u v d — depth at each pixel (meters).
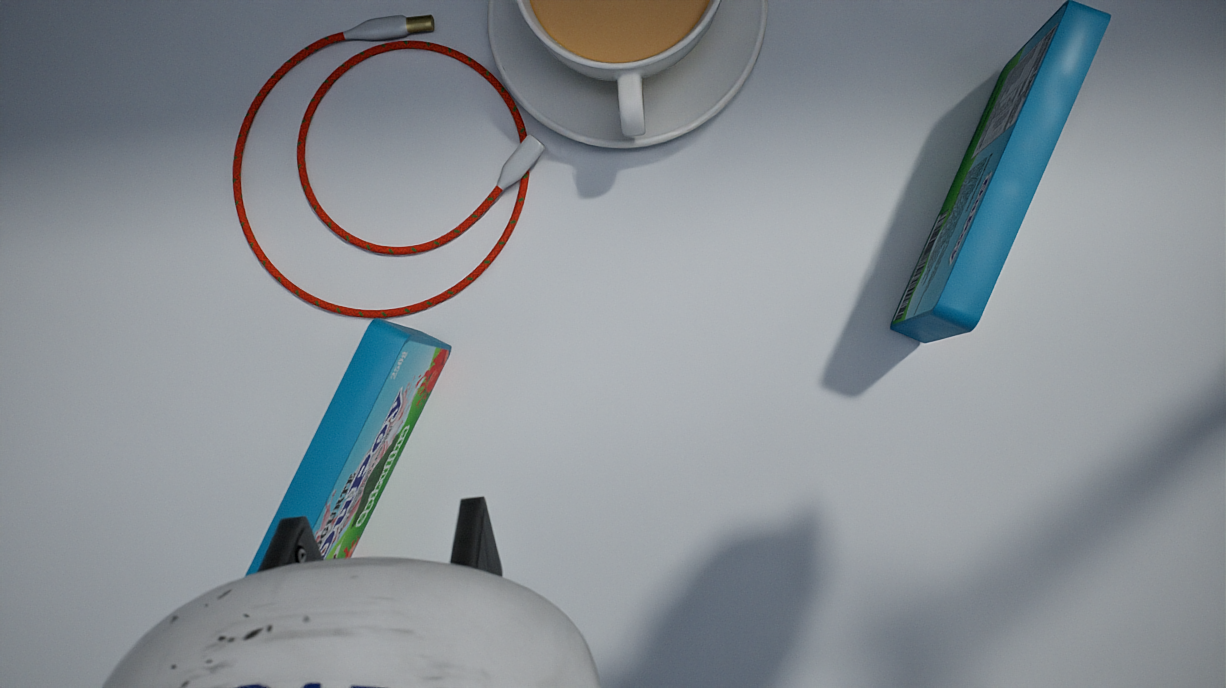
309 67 0.471
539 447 0.442
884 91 0.439
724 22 0.441
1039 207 0.427
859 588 0.421
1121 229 0.423
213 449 0.459
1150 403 0.415
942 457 0.422
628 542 0.433
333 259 0.461
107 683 0.114
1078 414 0.417
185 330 0.466
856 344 0.430
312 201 0.460
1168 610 0.406
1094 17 0.356
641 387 0.439
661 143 0.449
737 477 0.431
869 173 0.437
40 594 0.461
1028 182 0.353
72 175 0.480
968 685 0.412
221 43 0.478
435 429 0.448
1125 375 0.417
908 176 0.435
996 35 0.436
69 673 0.456
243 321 0.463
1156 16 0.429
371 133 0.465
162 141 0.476
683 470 0.434
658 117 0.438
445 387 0.449
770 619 0.423
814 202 0.438
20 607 0.462
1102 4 0.432
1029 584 0.413
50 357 0.472
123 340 0.469
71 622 0.458
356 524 0.429
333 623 0.106
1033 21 0.435
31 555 0.464
